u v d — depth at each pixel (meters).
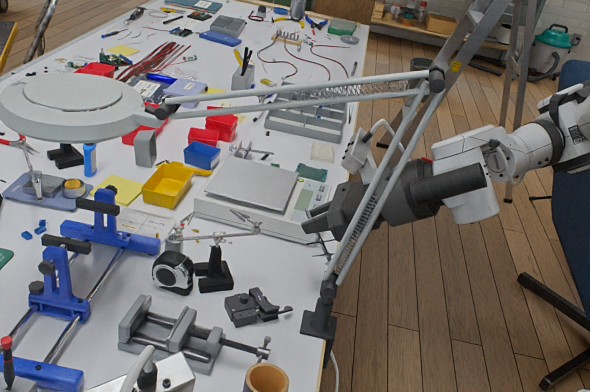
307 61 1.904
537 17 4.639
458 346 1.906
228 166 1.069
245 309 0.798
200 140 1.201
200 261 0.901
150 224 0.953
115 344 0.727
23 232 0.872
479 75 4.876
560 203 1.889
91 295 0.767
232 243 0.958
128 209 0.978
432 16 5.166
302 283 0.900
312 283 0.905
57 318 0.747
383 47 5.097
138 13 1.965
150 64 1.605
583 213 1.575
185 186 1.050
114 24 1.873
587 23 5.231
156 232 0.937
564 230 1.840
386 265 2.230
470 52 2.519
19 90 0.656
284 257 0.950
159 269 0.812
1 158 1.053
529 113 4.221
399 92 0.620
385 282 2.135
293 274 0.916
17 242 0.861
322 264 0.953
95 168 1.062
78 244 0.717
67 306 0.731
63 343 0.694
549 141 0.829
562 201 1.855
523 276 2.260
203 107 1.423
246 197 0.985
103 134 0.635
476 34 2.478
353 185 0.849
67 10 4.332
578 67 1.766
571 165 0.866
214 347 0.709
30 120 0.610
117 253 0.850
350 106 1.617
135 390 0.354
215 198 0.990
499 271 2.339
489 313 2.089
